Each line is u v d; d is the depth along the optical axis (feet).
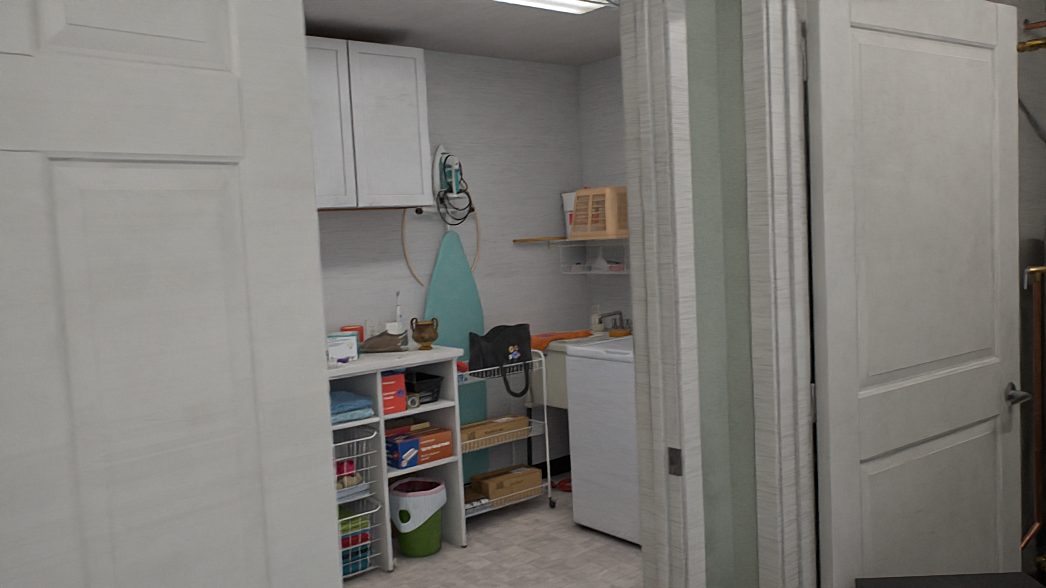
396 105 13.082
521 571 12.116
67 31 3.326
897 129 6.692
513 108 15.881
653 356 6.199
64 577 3.328
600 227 15.625
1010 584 6.119
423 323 12.882
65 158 3.323
